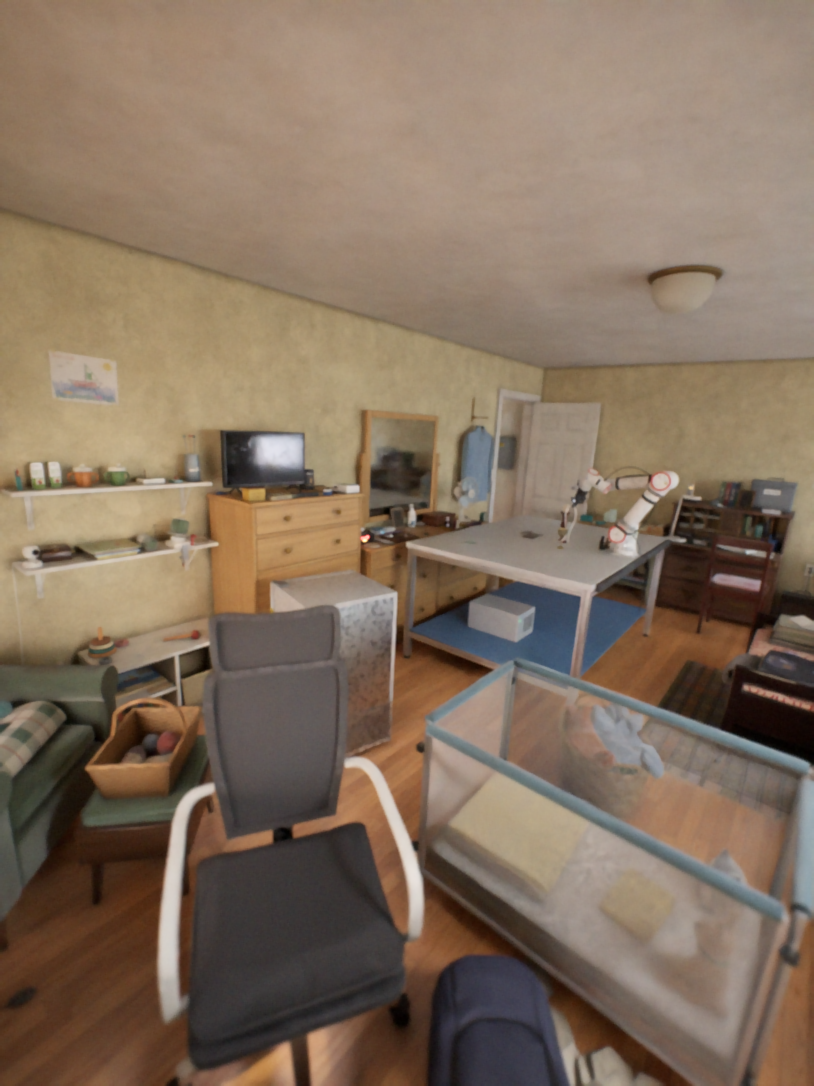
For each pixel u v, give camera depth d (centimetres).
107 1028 134.4
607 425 552.7
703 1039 121.6
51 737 188.4
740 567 448.5
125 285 239.1
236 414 296.4
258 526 266.0
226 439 271.2
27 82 121.6
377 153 145.2
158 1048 130.7
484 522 461.6
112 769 160.0
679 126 125.7
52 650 245.0
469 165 149.2
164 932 98.9
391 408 399.0
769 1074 131.8
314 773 146.7
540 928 143.3
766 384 456.2
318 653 144.0
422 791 164.6
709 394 486.1
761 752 154.2
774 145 131.5
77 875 178.3
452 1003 122.9
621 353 461.8
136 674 263.9
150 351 253.3
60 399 227.7
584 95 116.1
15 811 154.9
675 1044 121.5
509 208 176.3
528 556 318.2
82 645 255.1
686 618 470.8
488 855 151.8
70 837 194.0
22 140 148.0
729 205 165.7
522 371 550.0
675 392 504.7
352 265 247.9
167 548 261.1
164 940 98.1
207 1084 124.1
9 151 154.8
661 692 329.6
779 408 452.8
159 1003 140.7
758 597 402.0
